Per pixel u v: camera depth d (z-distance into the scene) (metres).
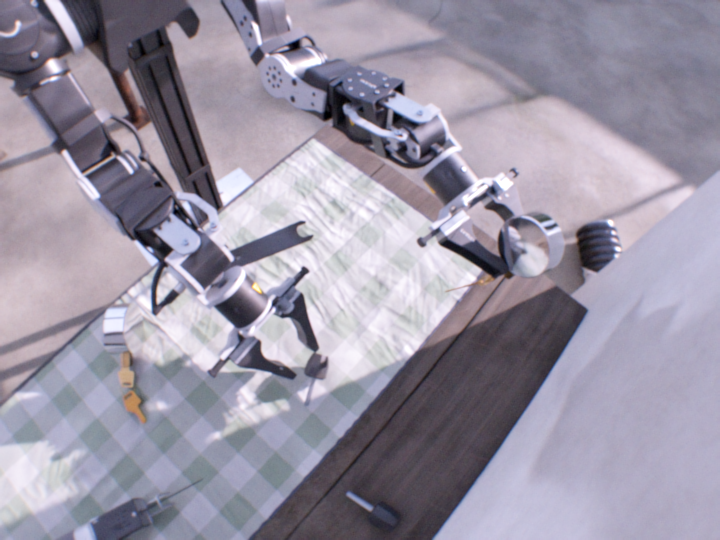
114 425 0.575
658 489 0.233
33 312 1.522
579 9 2.560
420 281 0.694
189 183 0.862
